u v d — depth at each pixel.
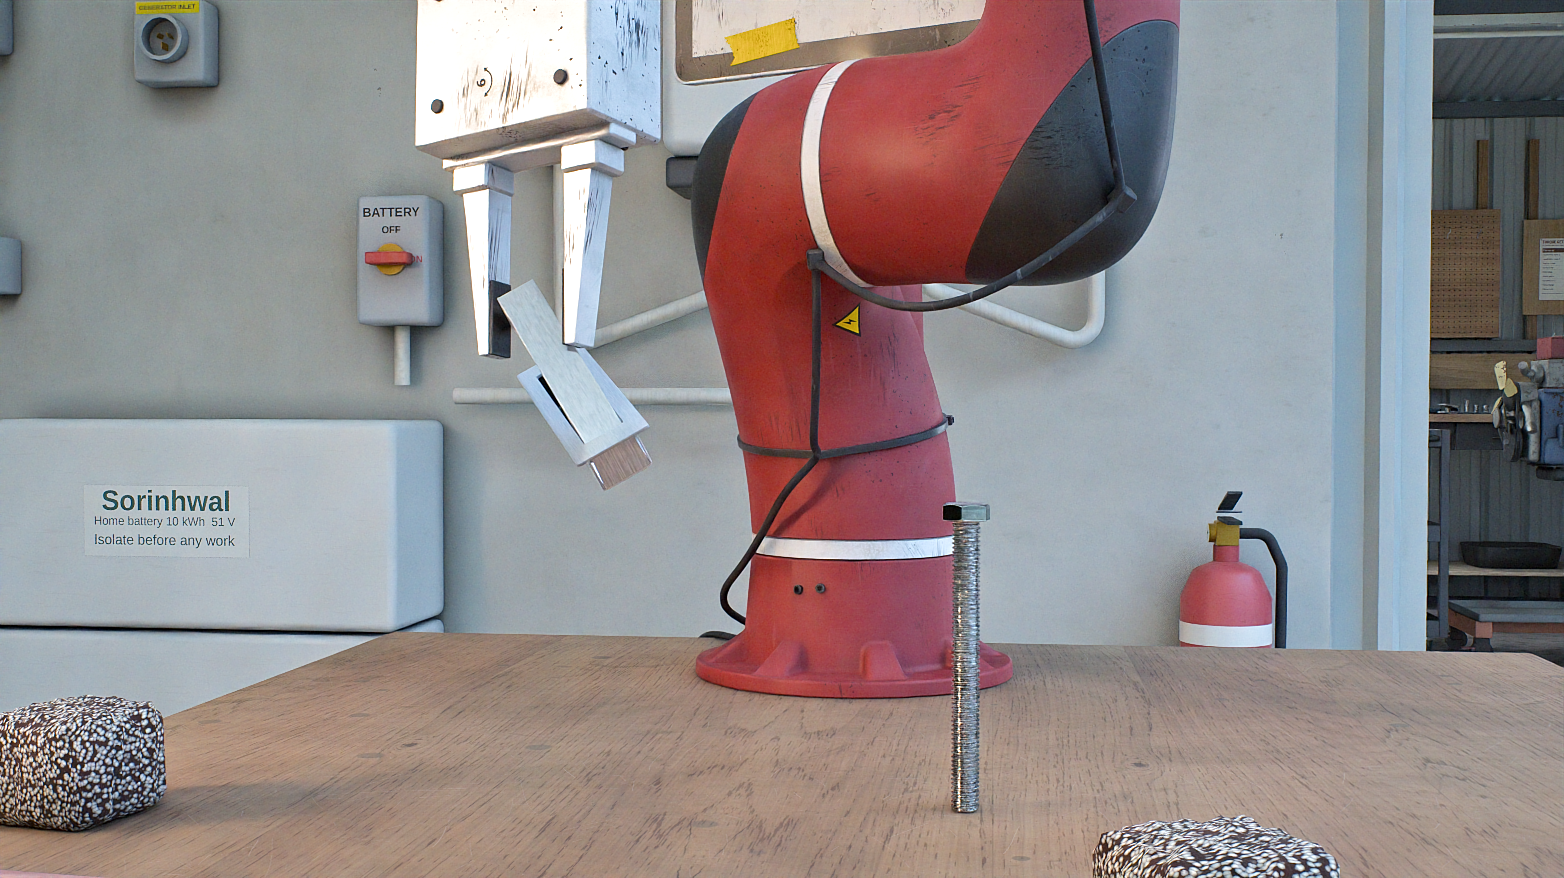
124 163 2.355
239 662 2.141
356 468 2.116
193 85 2.322
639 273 2.270
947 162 0.922
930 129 0.928
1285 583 2.105
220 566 2.141
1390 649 2.183
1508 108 8.208
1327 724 0.947
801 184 0.971
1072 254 0.924
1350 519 2.211
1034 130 0.899
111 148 2.356
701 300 2.186
